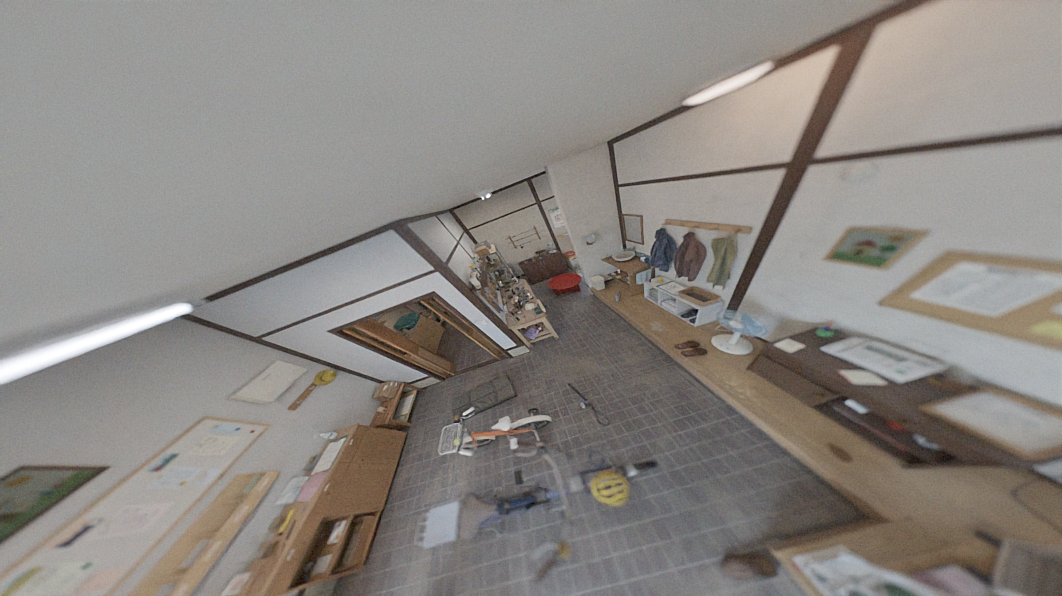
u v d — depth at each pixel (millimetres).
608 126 983
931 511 1002
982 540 910
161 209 209
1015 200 704
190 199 211
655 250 2342
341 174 300
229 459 1566
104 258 267
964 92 680
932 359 1076
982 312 871
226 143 156
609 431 1932
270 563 1353
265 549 1442
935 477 1073
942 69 689
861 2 511
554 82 275
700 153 1498
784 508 1268
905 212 901
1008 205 717
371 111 186
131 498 1209
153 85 101
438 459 2254
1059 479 943
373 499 1958
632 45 258
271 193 271
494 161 700
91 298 425
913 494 1054
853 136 908
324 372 2416
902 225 926
